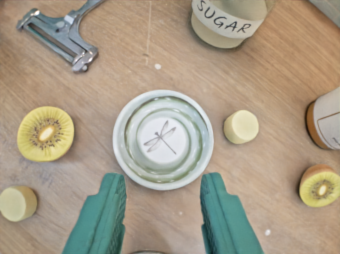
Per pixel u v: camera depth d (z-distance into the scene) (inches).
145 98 8.00
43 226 7.07
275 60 10.52
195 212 8.16
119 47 9.25
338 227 8.99
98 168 7.97
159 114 8.44
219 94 9.48
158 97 8.20
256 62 10.25
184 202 8.19
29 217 7.04
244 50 10.30
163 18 9.98
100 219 3.34
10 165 7.35
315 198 8.21
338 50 11.87
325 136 8.64
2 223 6.74
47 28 8.54
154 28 9.76
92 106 8.47
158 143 8.20
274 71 10.33
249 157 9.04
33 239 6.87
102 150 8.15
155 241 7.66
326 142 8.81
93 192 7.73
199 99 9.27
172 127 8.43
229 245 2.88
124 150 7.69
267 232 8.37
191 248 7.80
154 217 7.88
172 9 10.21
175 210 8.06
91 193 7.71
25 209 6.29
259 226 8.41
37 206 7.21
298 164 9.36
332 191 7.75
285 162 9.27
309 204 8.46
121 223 4.37
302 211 8.87
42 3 9.21
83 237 2.89
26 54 8.48
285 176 9.12
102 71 8.87
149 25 9.76
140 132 8.18
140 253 7.17
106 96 8.65
